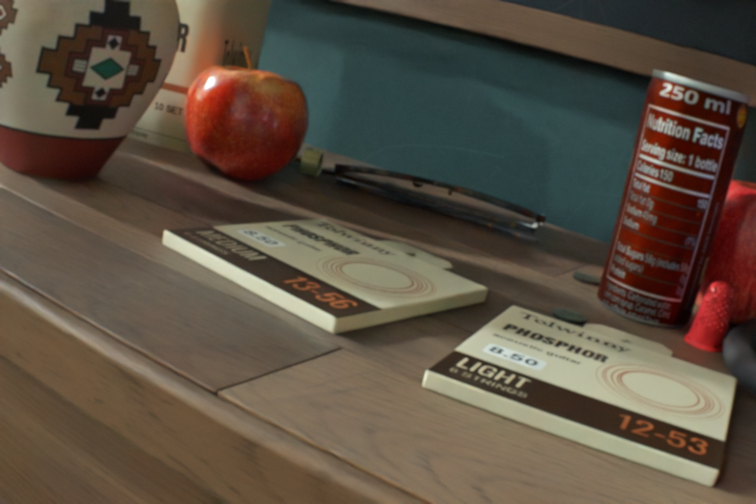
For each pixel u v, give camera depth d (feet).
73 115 1.483
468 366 1.075
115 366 0.958
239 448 0.873
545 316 1.328
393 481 0.823
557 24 1.963
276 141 1.795
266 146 1.789
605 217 2.045
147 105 1.611
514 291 1.507
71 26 1.402
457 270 1.559
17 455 1.155
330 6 2.385
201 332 1.065
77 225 1.350
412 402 1.001
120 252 1.275
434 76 2.243
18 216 1.326
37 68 1.416
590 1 1.943
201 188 1.736
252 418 0.884
